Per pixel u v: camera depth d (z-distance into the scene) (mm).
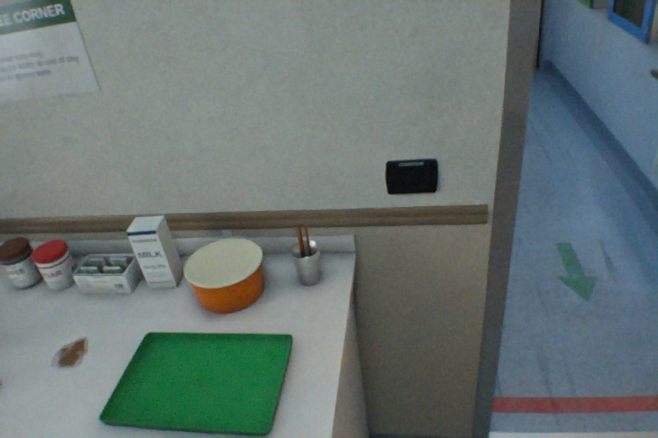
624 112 3074
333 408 844
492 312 1278
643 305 2119
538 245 2564
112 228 1283
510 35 893
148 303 1139
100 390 936
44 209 1288
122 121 1106
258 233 1236
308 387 887
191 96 1049
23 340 1079
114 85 1058
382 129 1033
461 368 1417
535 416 1752
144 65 1024
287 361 931
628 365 1871
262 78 1006
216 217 1216
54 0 964
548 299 2232
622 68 3060
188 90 1042
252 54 980
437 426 1589
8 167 1225
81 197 1247
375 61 956
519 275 2390
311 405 855
